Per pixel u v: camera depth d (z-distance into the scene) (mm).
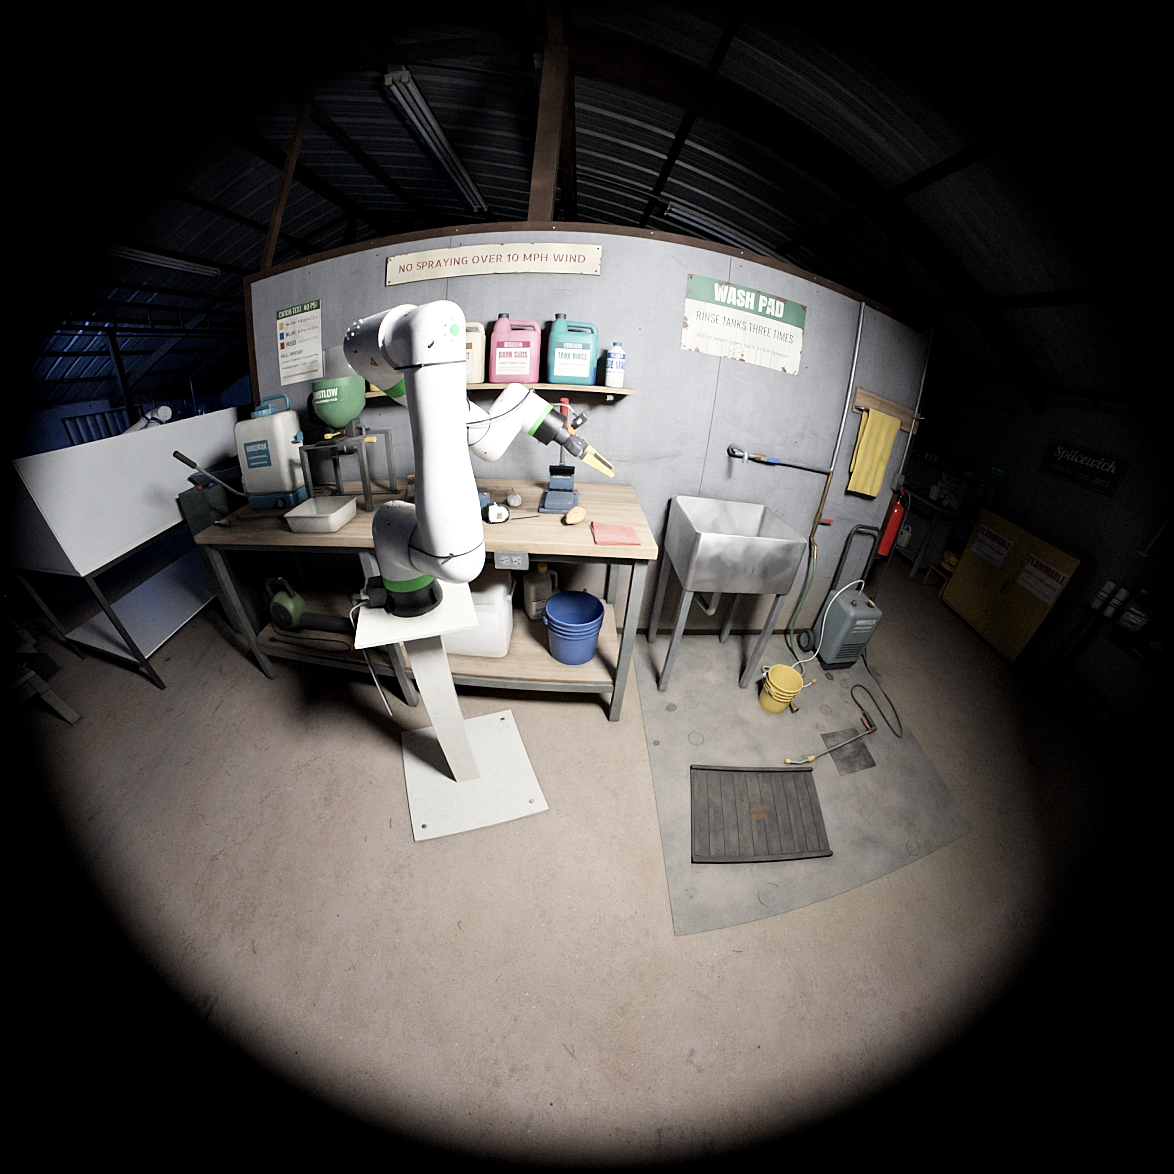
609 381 1312
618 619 2092
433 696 964
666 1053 461
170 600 1492
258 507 1223
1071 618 1482
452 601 855
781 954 680
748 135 1003
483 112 1366
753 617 2131
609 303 1252
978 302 1293
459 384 500
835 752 1403
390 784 1165
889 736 1447
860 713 1607
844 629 1739
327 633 1510
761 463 1634
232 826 779
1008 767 1106
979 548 2254
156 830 625
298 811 942
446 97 1200
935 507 2739
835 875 890
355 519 1167
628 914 852
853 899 793
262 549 1079
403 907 767
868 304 1164
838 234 1726
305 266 985
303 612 1473
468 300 1207
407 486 1438
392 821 1033
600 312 1272
